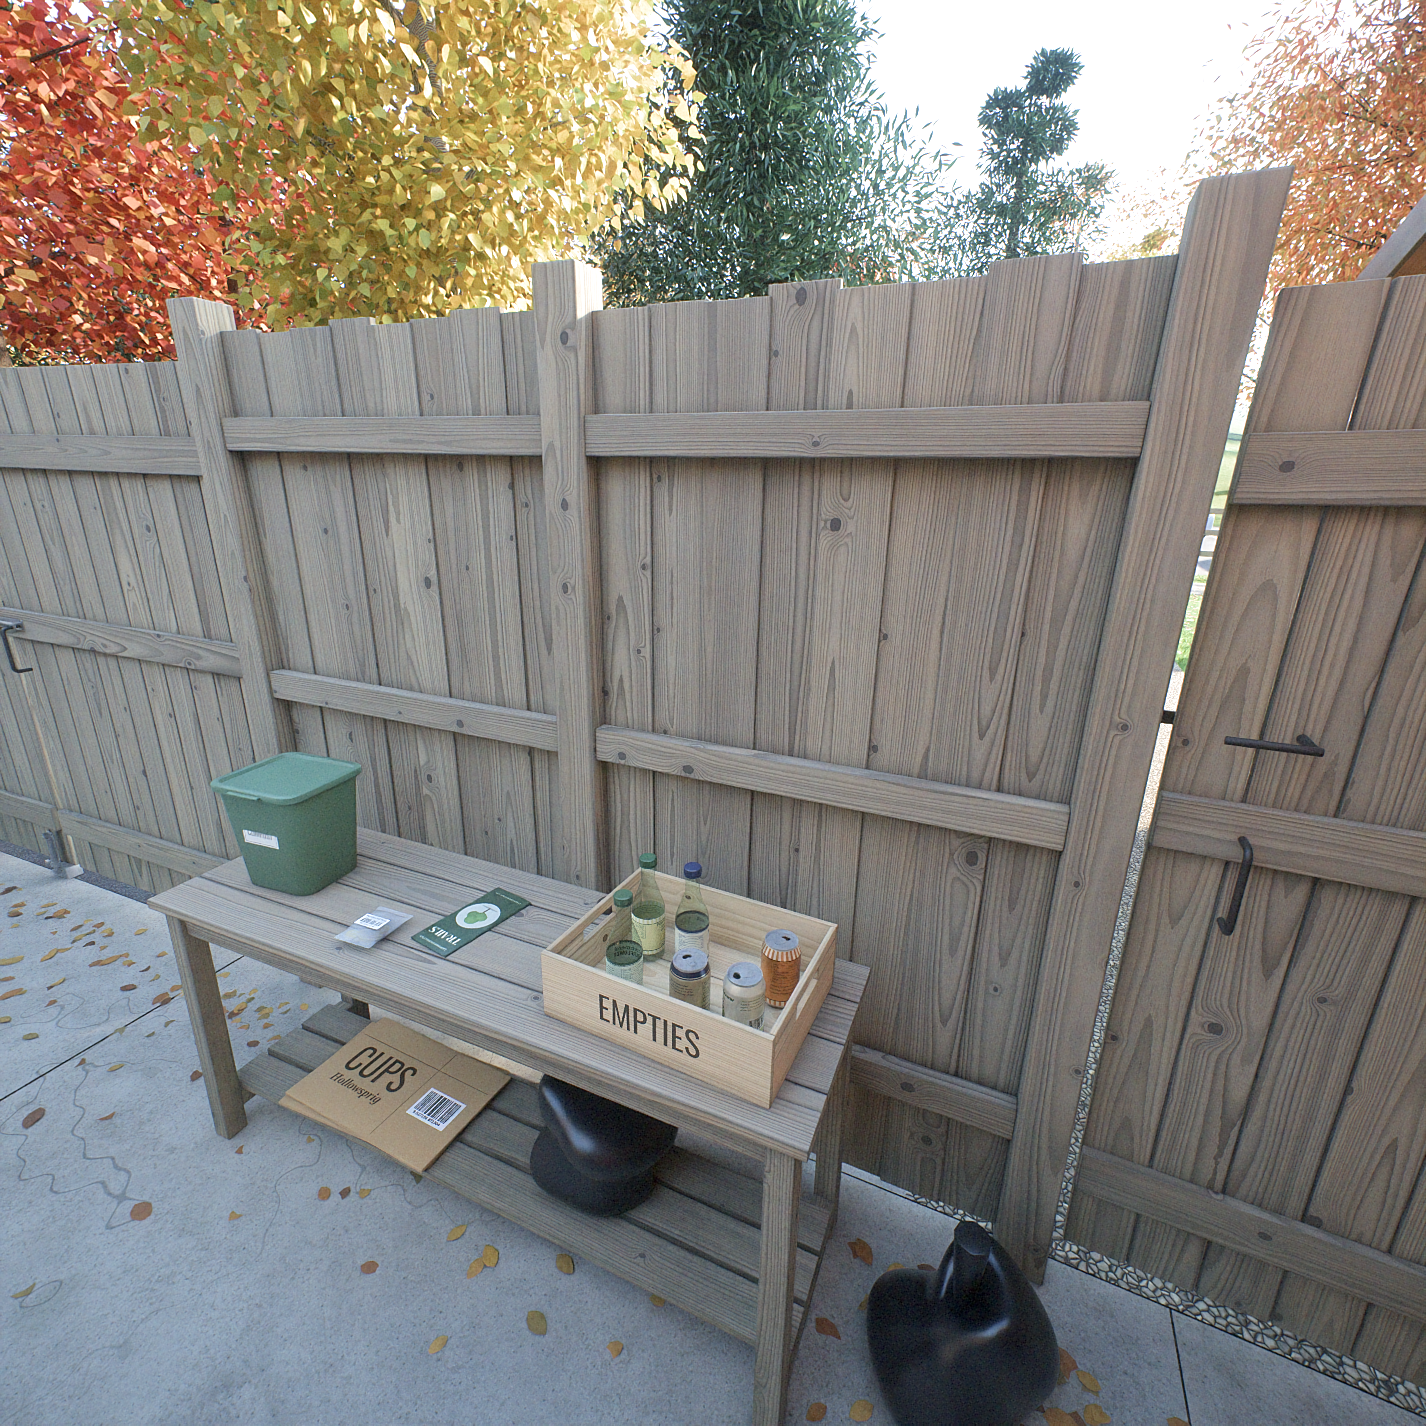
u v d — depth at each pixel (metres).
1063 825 1.151
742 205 10.089
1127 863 1.119
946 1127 1.443
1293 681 1.030
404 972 1.281
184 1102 1.767
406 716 1.693
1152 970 1.219
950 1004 1.364
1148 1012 1.242
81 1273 1.408
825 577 1.234
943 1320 1.151
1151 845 1.145
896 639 1.220
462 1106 1.595
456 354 1.410
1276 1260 1.251
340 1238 1.462
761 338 1.170
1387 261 2.689
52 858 2.667
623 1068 1.082
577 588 1.389
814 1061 1.101
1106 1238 1.394
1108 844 1.122
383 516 1.608
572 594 1.398
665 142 5.420
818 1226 1.374
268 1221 1.495
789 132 10.200
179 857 2.348
